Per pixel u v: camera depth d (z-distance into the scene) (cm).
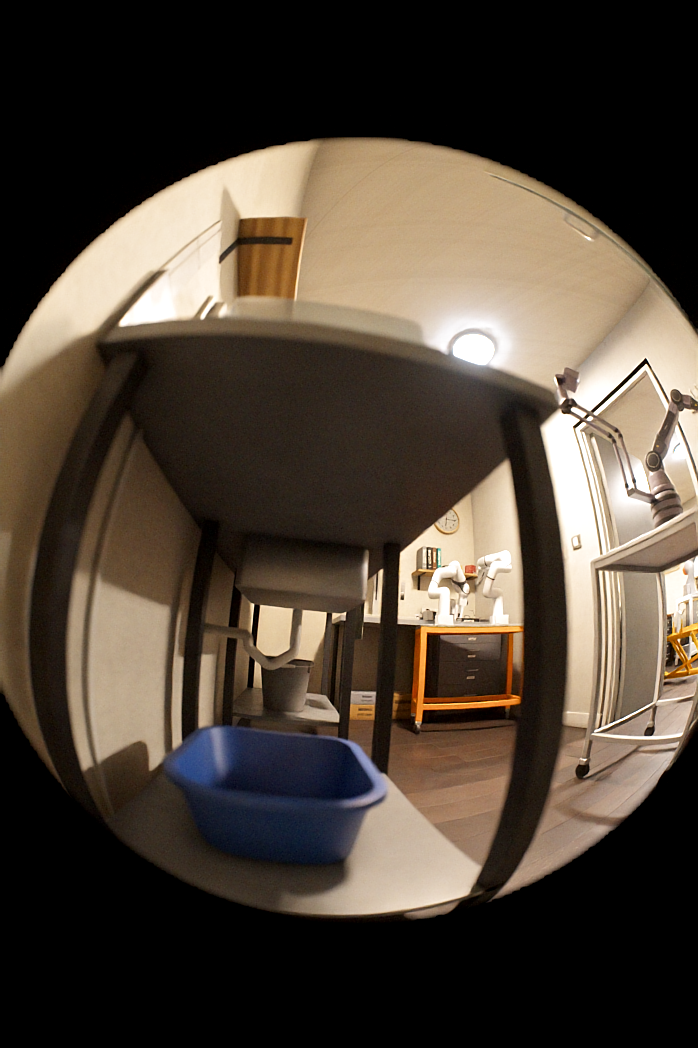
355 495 67.6
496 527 303.4
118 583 46.6
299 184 79.6
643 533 178.0
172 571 74.4
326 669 219.4
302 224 56.8
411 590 315.3
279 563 94.3
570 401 94.8
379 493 66.1
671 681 173.0
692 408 72.9
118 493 42.4
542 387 37.6
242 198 44.8
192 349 31.8
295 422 46.0
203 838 27.7
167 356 32.2
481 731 185.1
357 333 33.3
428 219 110.6
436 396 39.0
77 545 25.0
